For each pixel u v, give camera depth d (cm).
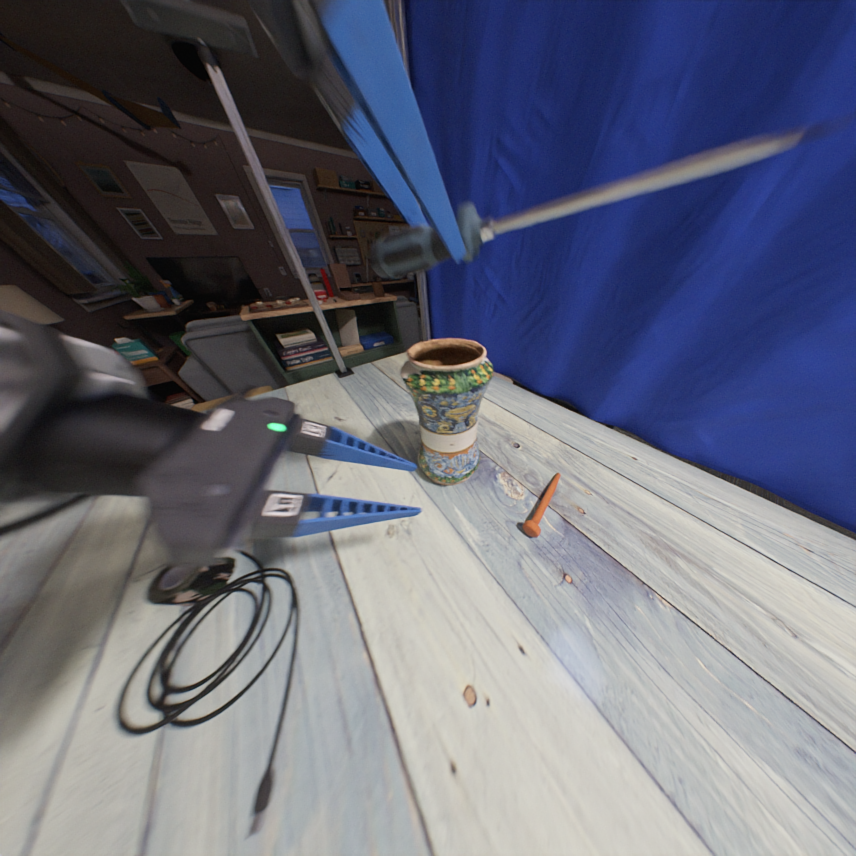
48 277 140.0
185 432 9.7
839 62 19.7
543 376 60.5
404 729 18.9
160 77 179.0
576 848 15.0
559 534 31.8
